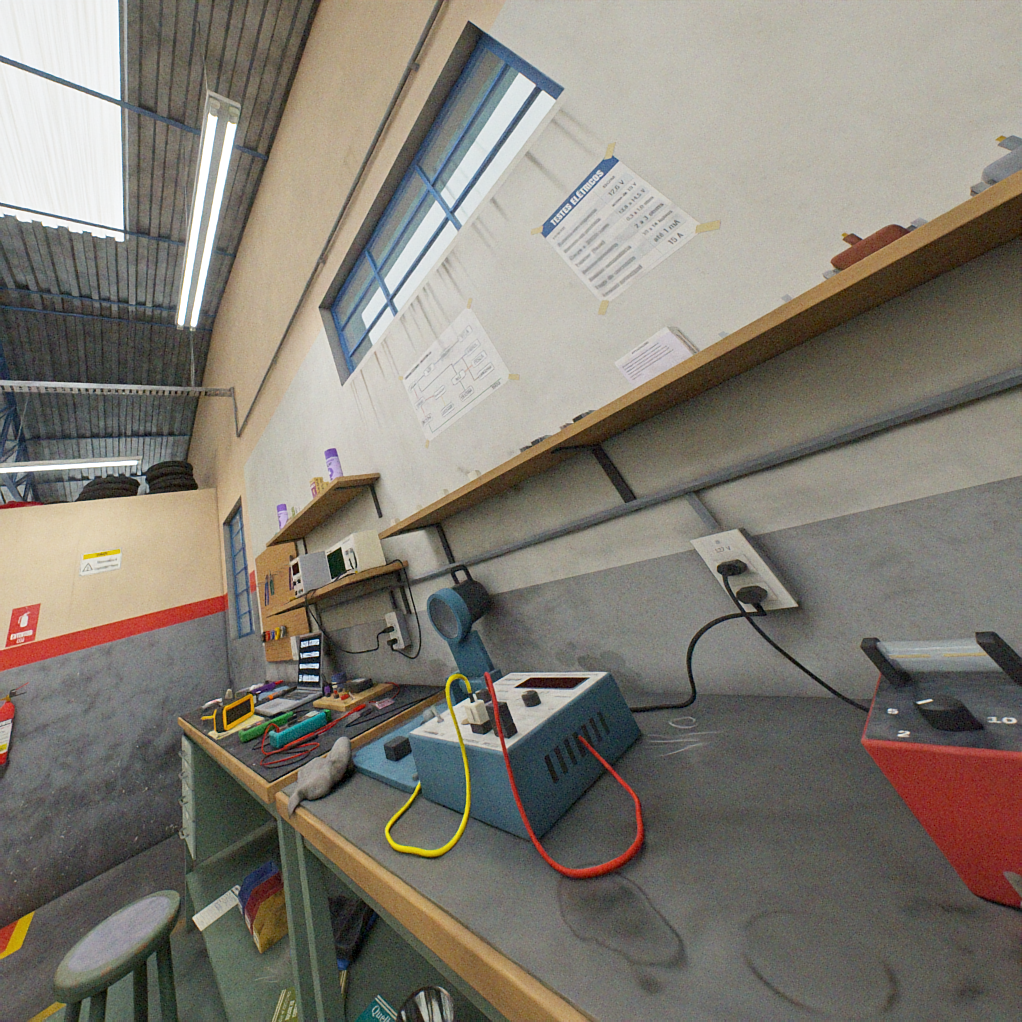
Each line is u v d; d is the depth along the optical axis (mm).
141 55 2520
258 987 1212
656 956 294
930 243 386
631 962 295
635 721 600
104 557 3797
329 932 700
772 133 620
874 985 241
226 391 4092
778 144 613
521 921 356
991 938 245
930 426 484
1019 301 438
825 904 293
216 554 4279
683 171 721
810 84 586
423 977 1082
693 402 692
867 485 524
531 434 975
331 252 2087
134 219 3651
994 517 445
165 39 2447
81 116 2783
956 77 479
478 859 447
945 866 293
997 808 262
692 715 602
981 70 465
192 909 1915
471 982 349
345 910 1390
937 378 481
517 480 952
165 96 2743
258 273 3431
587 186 878
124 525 4039
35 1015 1661
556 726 536
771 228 616
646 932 313
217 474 4721
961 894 272
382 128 1636
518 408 1012
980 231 394
